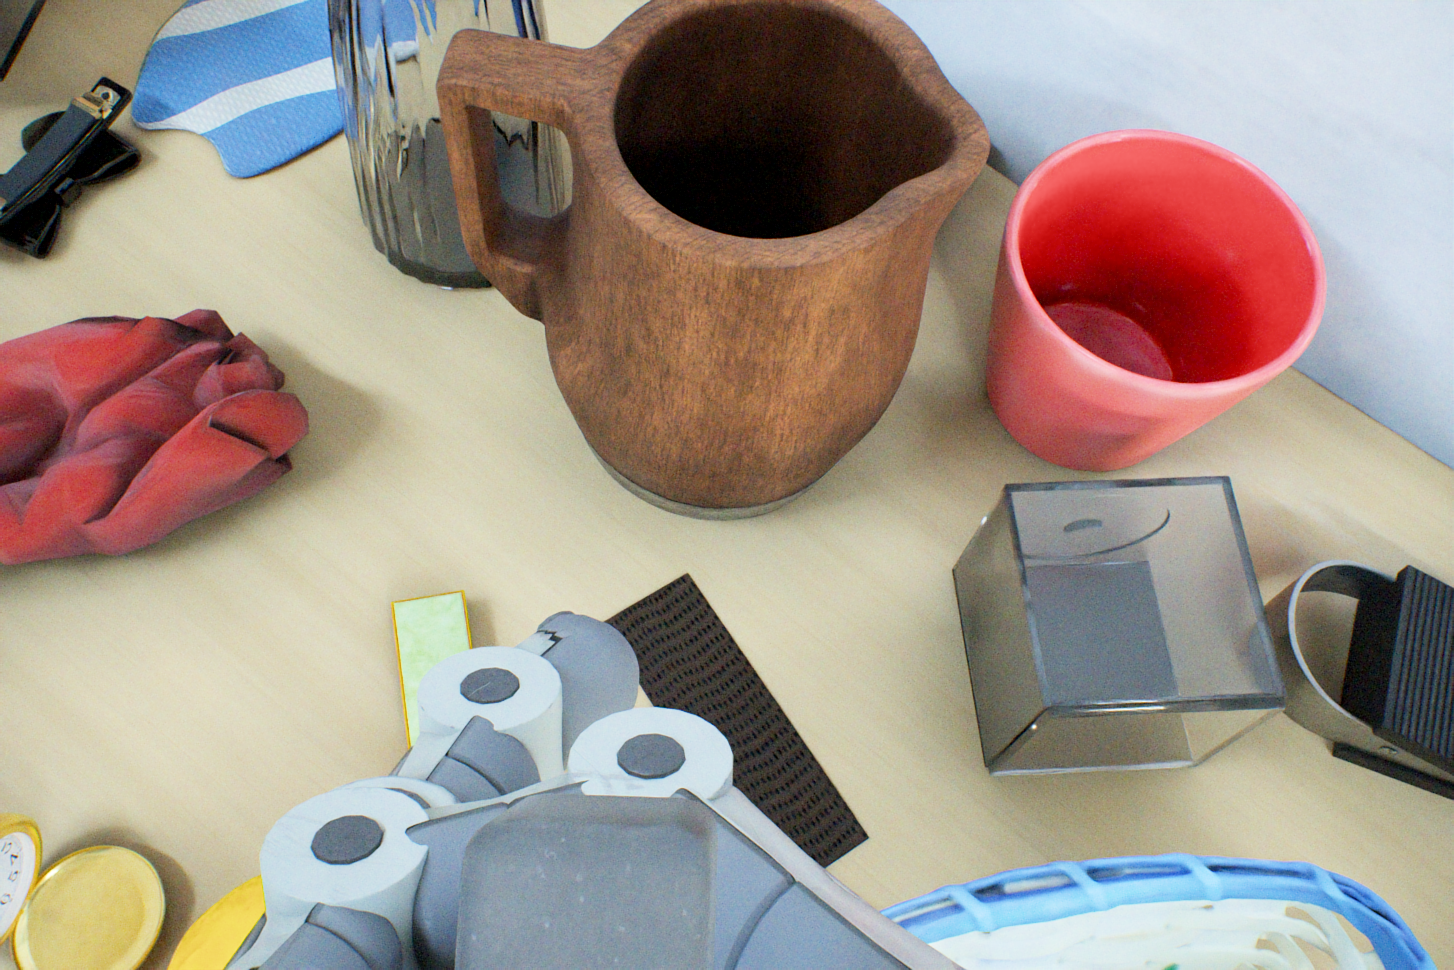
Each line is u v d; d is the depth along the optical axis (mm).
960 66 636
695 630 540
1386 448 601
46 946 477
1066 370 507
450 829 195
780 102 492
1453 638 532
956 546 565
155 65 622
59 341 500
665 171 526
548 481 561
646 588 546
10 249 582
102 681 514
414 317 586
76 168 591
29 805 495
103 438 513
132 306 577
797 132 505
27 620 521
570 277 481
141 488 500
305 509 547
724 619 544
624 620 539
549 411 574
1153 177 550
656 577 548
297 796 503
